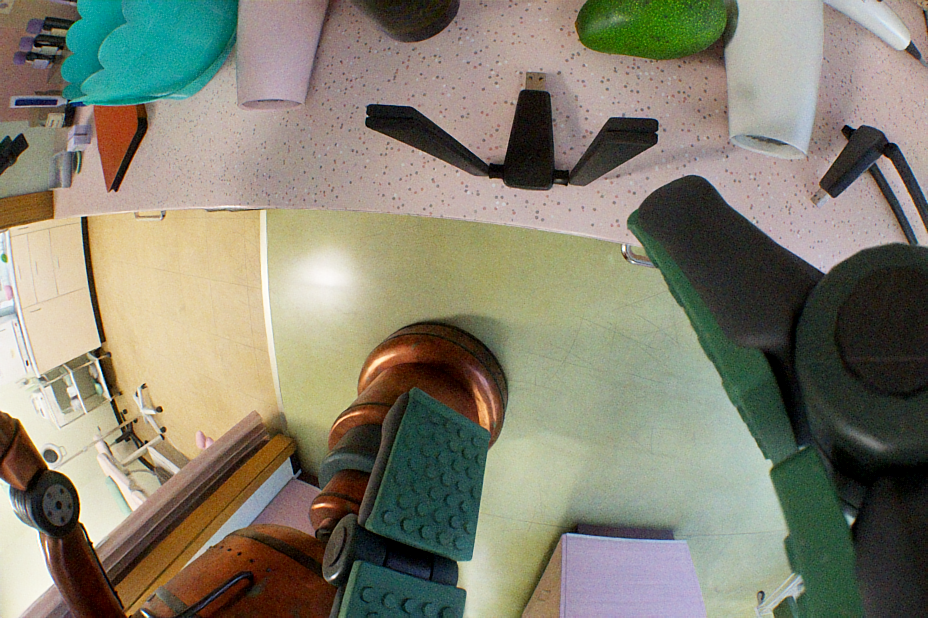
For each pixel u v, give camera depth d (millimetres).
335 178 220
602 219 193
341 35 187
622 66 161
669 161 173
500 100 184
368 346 1264
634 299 1007
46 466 206
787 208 159
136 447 2356
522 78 177
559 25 161
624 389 1099
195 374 1627
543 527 1368
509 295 1092
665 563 1051
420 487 62
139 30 112
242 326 1401
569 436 1197
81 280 1626
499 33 170
